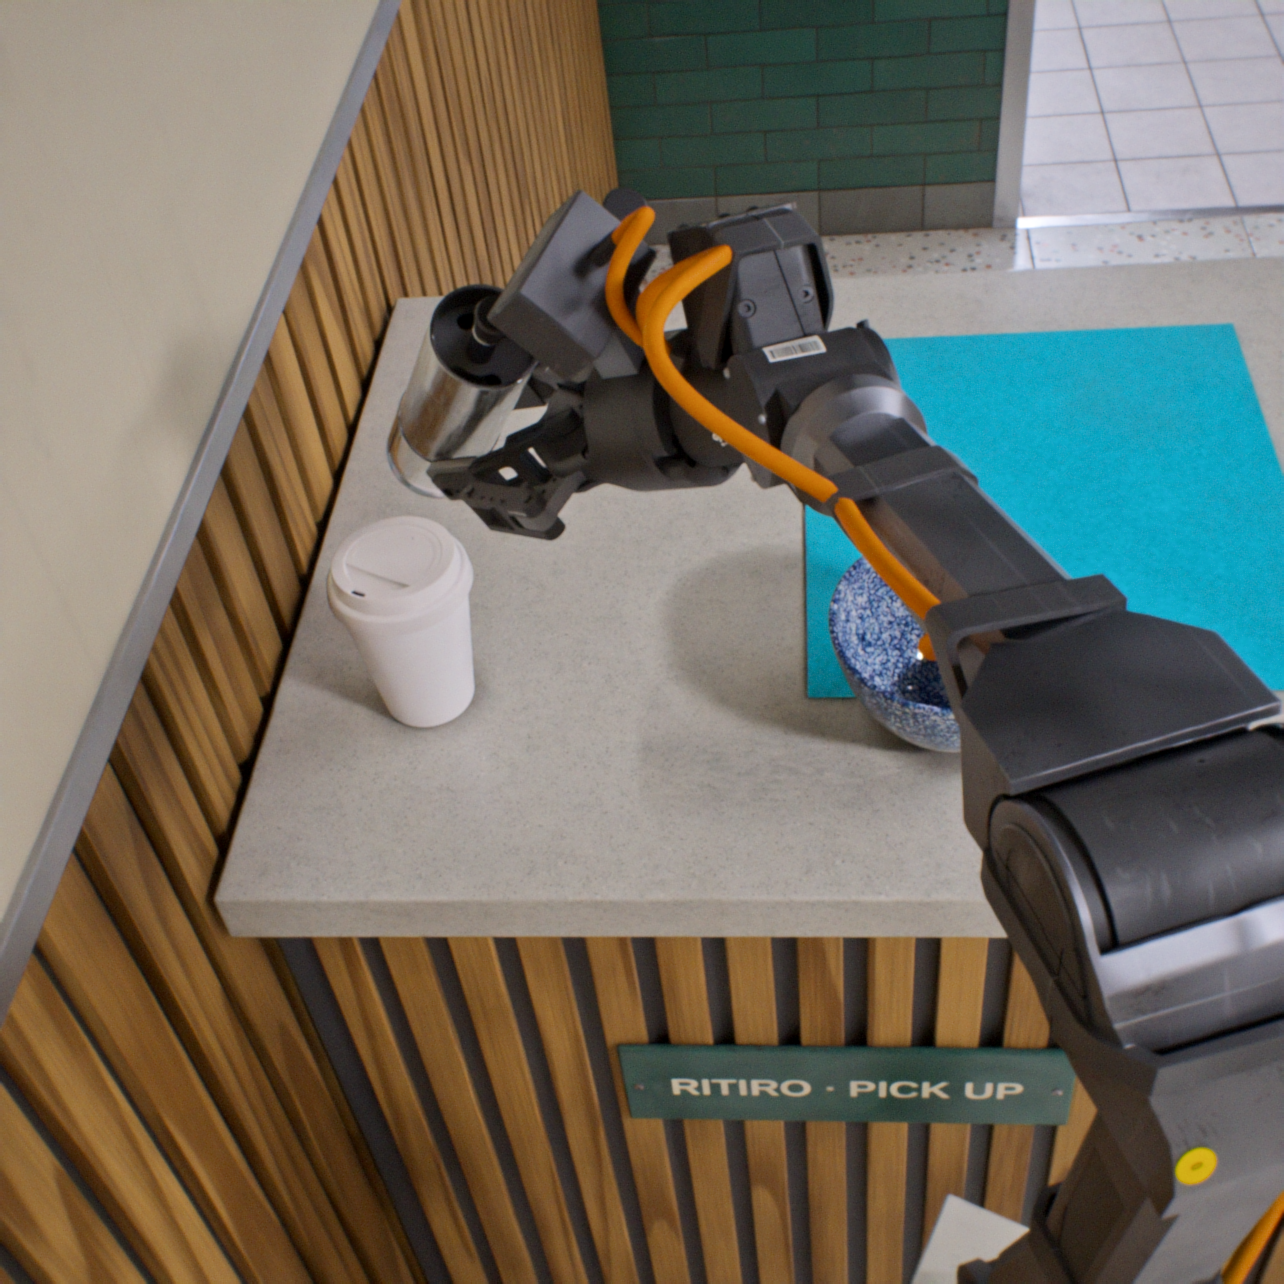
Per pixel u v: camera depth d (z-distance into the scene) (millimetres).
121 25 912
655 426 727
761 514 1178
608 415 744
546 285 692
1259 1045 415
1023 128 3001
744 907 944
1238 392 1219
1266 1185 462
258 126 1132
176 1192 939
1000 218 3135
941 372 1273
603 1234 1364
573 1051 1156
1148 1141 440
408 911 970
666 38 2928
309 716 1077
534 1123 1234
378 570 985
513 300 690
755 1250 1383
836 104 2995
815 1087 1156
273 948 1118
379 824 1005
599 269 708
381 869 980
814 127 3031
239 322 1085
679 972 1074
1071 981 423
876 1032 1110
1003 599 481
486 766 1031
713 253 643
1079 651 466
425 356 766
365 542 1003
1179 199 3160
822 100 2991
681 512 1188
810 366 628
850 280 1381
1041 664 464
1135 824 418
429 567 981
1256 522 1117
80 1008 842
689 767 1014
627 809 994
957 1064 1121
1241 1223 492
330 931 991
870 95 2979
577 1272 1420
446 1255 1414
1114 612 479
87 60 869
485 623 1124
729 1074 1151
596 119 2864
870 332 641
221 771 1019
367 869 981
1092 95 3482
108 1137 852
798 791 992
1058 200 3201
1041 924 435
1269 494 1136
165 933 929
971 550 519
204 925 995
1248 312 1293
